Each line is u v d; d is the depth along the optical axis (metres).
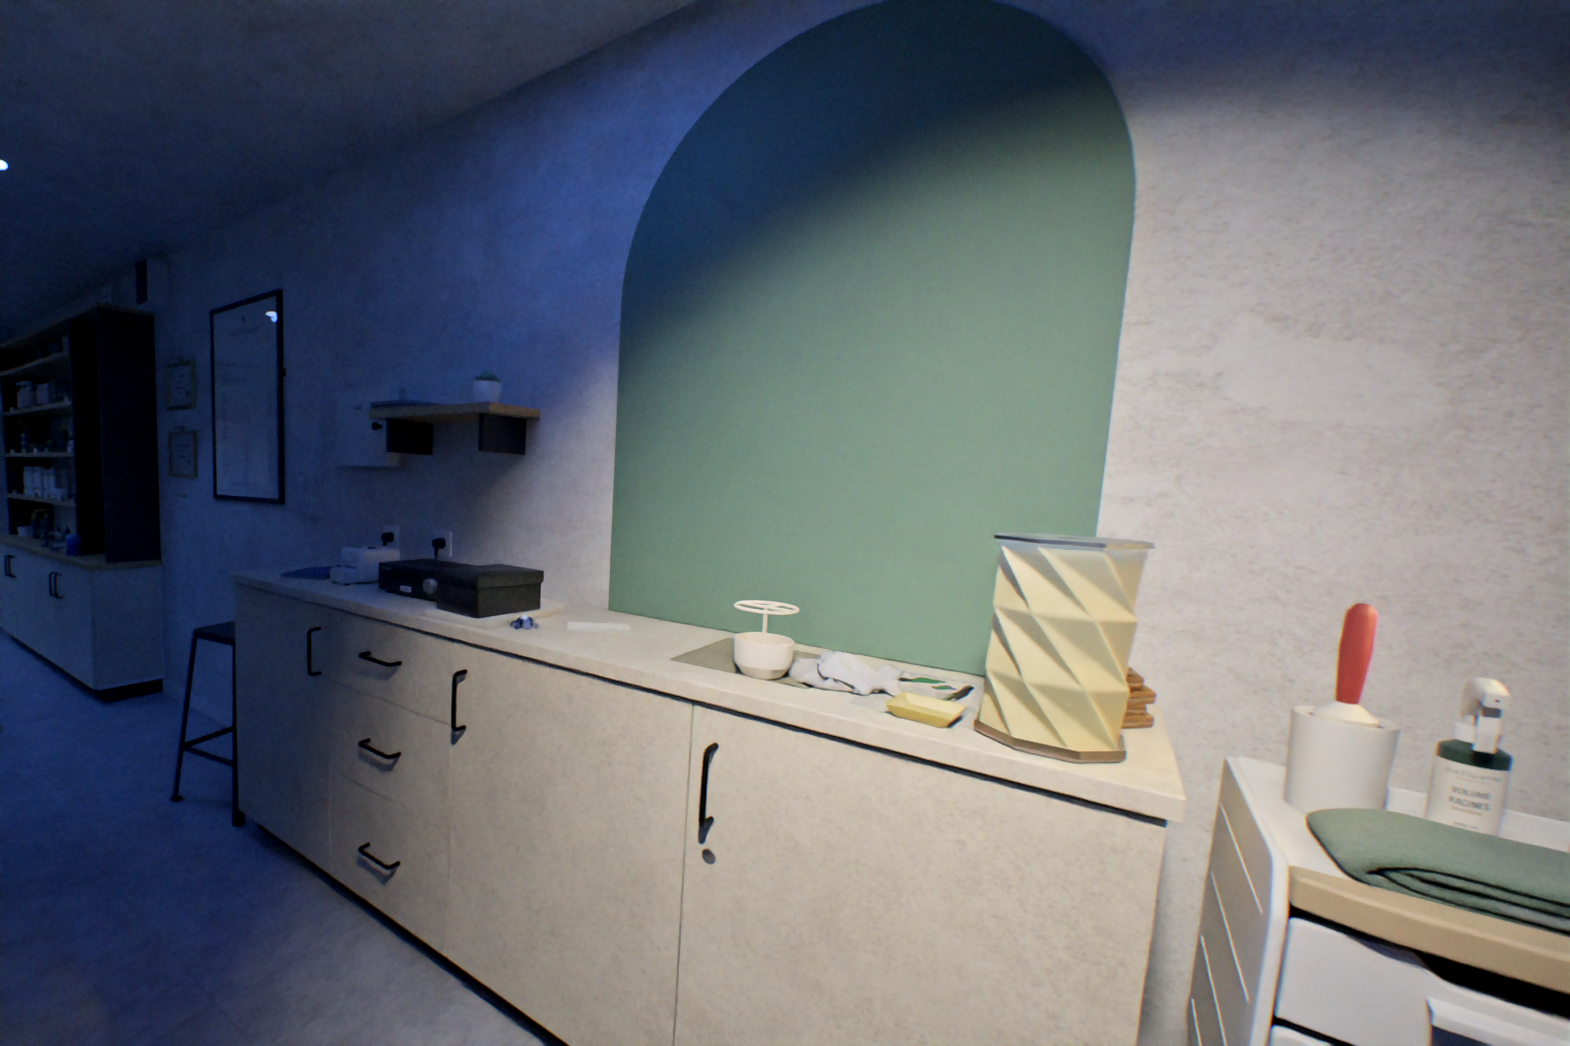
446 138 2.012
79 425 3.655
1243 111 0.962
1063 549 0.809
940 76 1.179
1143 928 0.767
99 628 3.427
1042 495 1.123
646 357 1.594
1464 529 0.861
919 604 1.252
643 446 1.615
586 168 1.695
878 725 0.928
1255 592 0.984
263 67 1.773
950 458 1.205
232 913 1.856
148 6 1.555
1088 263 1.067
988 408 1.164
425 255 2.105
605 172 1.659
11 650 4.435
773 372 1.401
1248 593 0.989
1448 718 0.878
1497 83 0.824
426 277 2.108
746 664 1.129
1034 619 0.831
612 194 1.650
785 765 1.027
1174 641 1.044
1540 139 0.807
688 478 1.543
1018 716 0.860
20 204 2.753
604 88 1.646
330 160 2.283
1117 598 0.804
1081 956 0.806
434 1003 1.560
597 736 1.257
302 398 2.616
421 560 1.949
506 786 1.422
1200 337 1.005
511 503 1.934
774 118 1.368
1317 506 0.940
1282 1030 0.663
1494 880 0.615
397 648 1.636
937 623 1.235
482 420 1.750
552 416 1.816
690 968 1.158
